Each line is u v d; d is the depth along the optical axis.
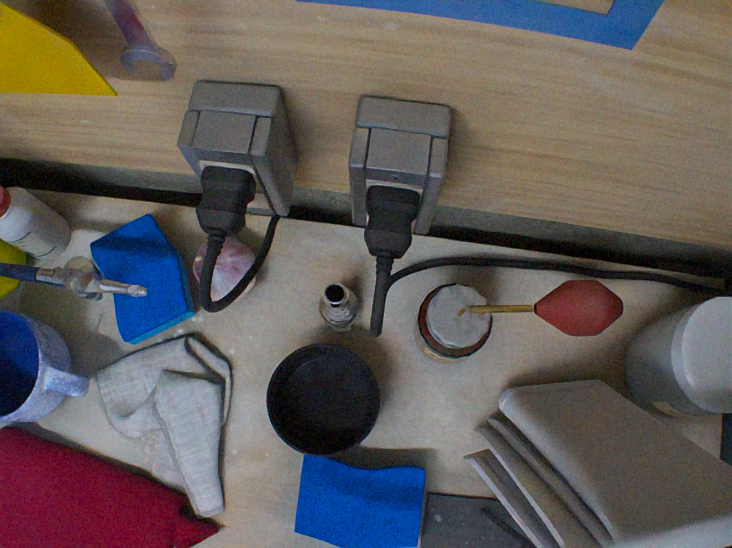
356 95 0.330
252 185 0.343
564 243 0.571
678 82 0.265
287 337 0.503
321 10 0.259
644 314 0.509
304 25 0.271
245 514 0.465
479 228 0.565
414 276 0.517
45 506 0.452
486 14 0.200
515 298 0.512
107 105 0.373
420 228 0.399
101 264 0.489
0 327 0.469
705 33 0.225
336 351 0.470
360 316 0.508
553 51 0.263
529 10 0.193
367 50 0.286
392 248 0.326
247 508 0.466
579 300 0.393
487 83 0.299
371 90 0.323
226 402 0.481
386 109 0.323
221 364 0.487
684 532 0.251
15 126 0.418
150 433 0.480
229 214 0.328
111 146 0.442
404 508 0.442
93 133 0.420
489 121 0.337
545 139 0.347
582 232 0.534
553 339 0.504
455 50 0.276
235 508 0.466
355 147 0.317
